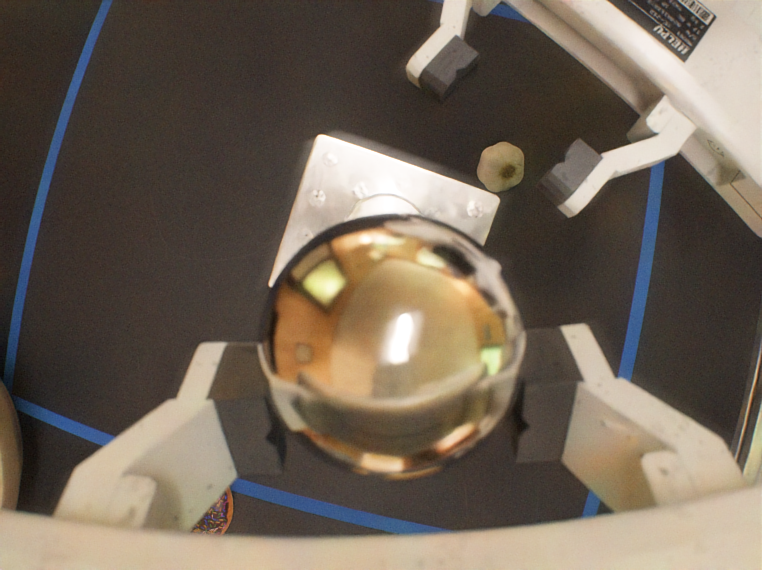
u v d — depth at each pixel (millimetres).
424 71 161
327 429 68
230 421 85
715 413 534
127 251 562
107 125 572
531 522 533
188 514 81
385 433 66
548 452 90
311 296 69
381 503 539
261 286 555
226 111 568
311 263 72
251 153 564
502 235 552
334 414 67
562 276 548
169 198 564
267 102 567
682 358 539
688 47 141
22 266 565
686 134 149
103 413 552
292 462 544
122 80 575
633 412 74
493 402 70
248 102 568
